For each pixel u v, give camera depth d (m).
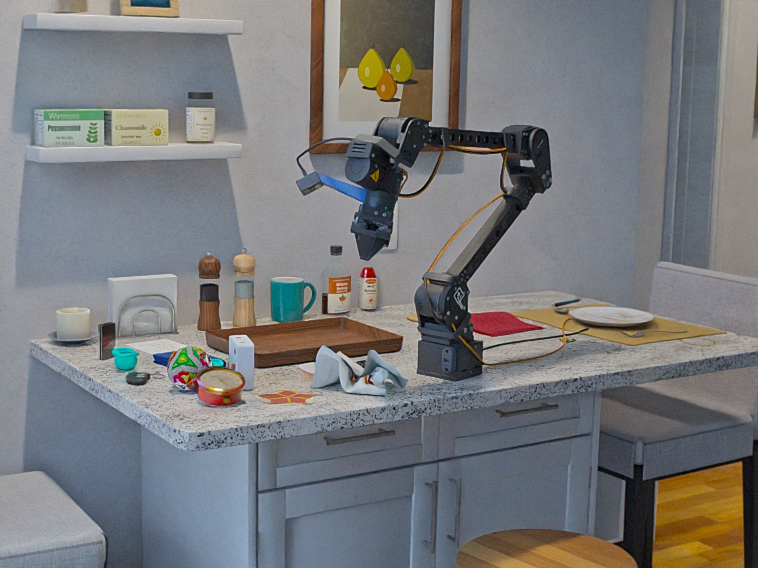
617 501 3.797
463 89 3.278
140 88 2.816
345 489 2.611
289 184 3.050
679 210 4.836
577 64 3.466
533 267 3.490
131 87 2.805
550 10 3.390
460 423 2.753
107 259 2.835
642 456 3.052
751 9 5.080
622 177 3.615
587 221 3.569
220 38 2.900
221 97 2.923
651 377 2.647
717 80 4.727
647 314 3.090
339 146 3.080
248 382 2.367
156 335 2.829
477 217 3.363
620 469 3.092
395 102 3.160
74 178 2.767
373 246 2.335
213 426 2.136
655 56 3.720
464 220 3.342
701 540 4.220
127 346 2.721
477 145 2.495
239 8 2.914
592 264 3.603
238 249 3.004
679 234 4.849
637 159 3.635
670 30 3.885
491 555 2.444
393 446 2.667
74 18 2.621
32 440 2.804
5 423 2.766
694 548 4.148
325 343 2.773
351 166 2.276
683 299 3.491
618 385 2.600
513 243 3.440
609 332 2.959
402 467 2.692
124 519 2.950
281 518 2.539
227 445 2.139
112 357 2.609
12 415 2.771
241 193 2.986
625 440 3.072
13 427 2.776
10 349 2.747
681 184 4.819
